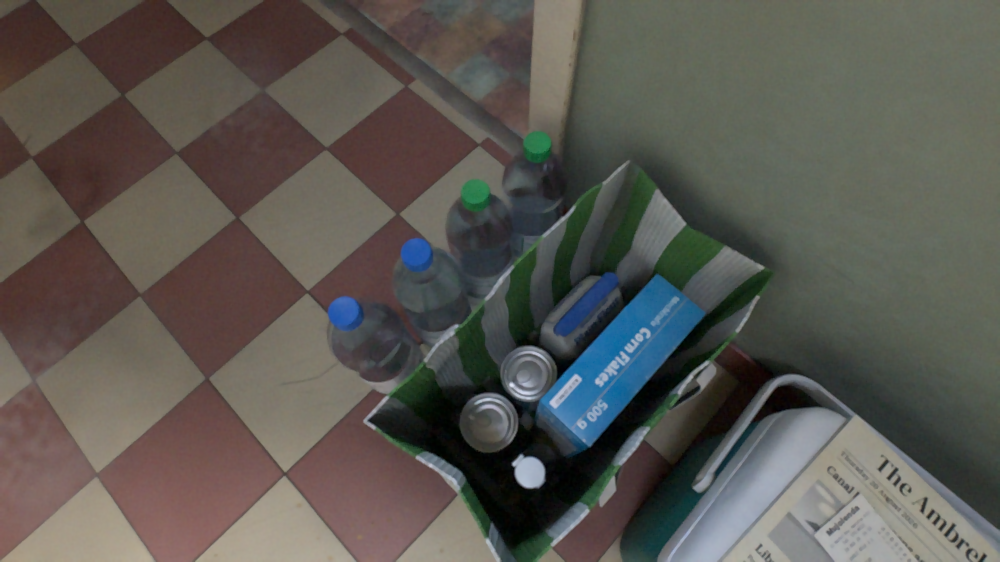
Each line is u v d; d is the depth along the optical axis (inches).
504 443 26.71
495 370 32.29
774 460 18.56
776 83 16.33
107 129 39.49
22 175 38.05
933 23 12.14
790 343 25.66
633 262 28.90
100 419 31.47
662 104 20.63
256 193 37.24
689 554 17.98
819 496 17.71
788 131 17.25
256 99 40.35
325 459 30.55
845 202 17.55
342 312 20.80
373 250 35.50
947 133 13.63
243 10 43.90
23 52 42.55
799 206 19.16
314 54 41.97
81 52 42.43
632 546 25.47
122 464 30.50
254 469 30.37
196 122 39.62
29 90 41.03
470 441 26.76
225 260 35.32
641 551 23.44
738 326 20.41
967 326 17.36
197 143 38.89
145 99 40.51
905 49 12.97
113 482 30.13
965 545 17.08
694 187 22.75
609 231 28.76
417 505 29.60
